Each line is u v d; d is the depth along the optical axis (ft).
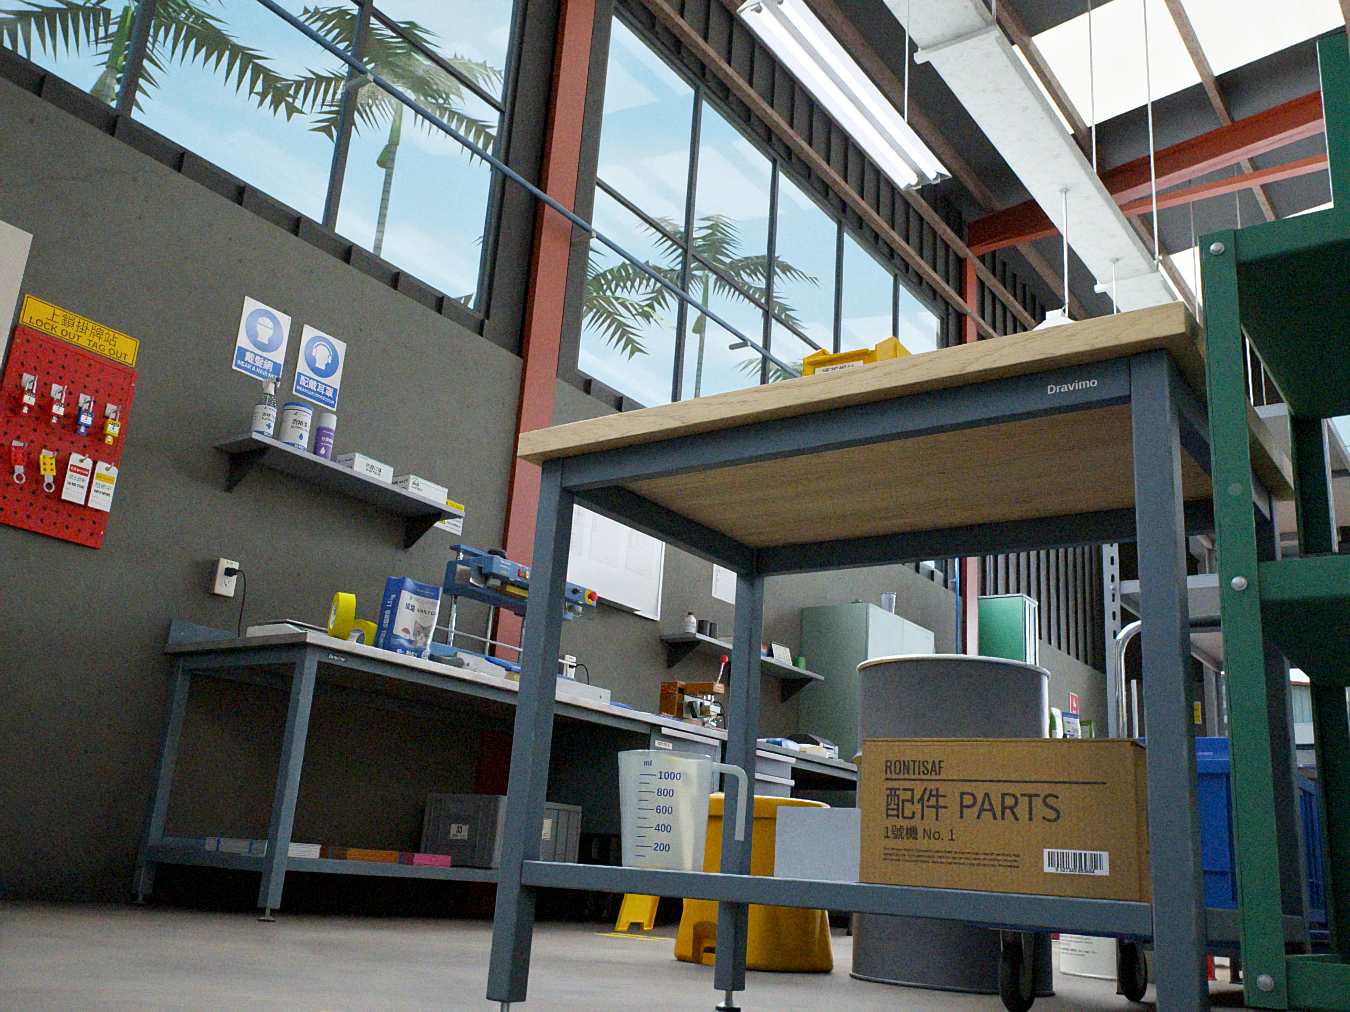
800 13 13.231
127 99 13.758
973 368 4.432
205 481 13.777
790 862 6.157
